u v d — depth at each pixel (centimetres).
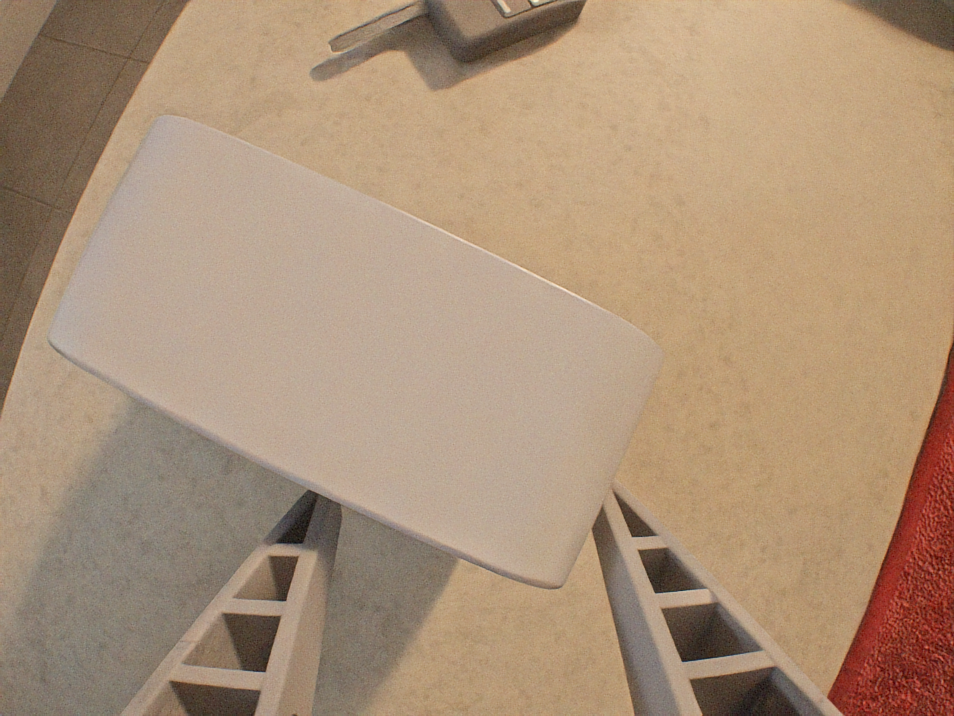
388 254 10.9
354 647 21.3
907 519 23.0
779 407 23.3
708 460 22.9
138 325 10.5
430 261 11.0
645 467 22.6
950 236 24.8
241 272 10.7
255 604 9.8
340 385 10.7
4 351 105.7
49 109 109.0
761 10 24.4
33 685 19.9
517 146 22.9
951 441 23.5
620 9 23.7
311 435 10.6
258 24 22.3
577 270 22.8
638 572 10.6
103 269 10.5
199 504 21.1
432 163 22.6
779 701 8.1
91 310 10.4
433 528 10.7
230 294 10.6
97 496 20.8
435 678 21.5
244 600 9.9
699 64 23.9
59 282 21.0
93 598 20.5
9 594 20.1
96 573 20.6
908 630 23.0
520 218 22.7
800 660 22.8
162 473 21.1
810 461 23.3
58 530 20.5
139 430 21.1
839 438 23.5
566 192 22.9
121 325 10.4
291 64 22.3
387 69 22.6
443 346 10.9
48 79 109.2
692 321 23.1
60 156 108.8
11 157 107.7
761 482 23.0
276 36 22.3
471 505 10.8
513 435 11.0
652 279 23.1
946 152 25.1
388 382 10.8
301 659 9.4
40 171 108.2
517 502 10.9
